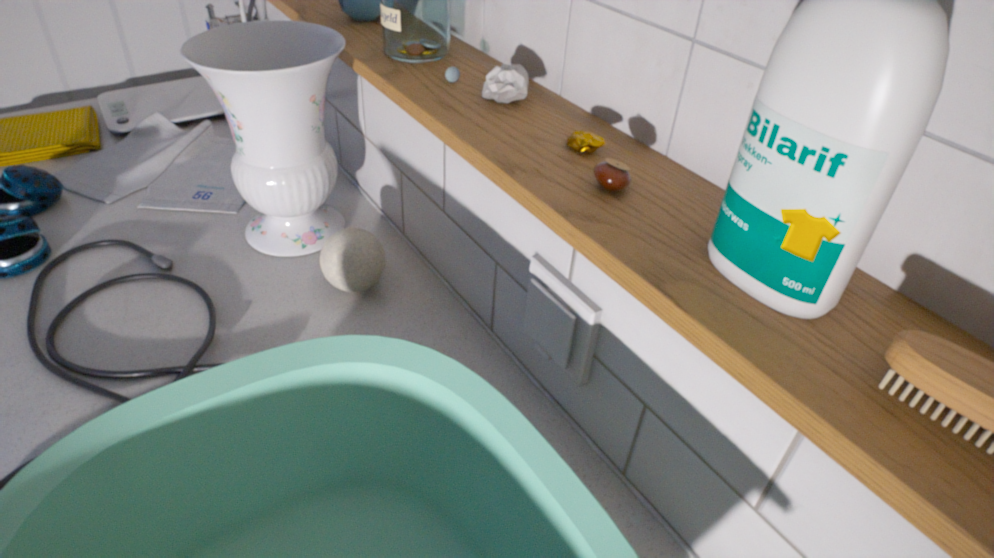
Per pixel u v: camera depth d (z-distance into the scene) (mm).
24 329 612
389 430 455
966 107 337
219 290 673
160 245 732
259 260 718
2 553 310
